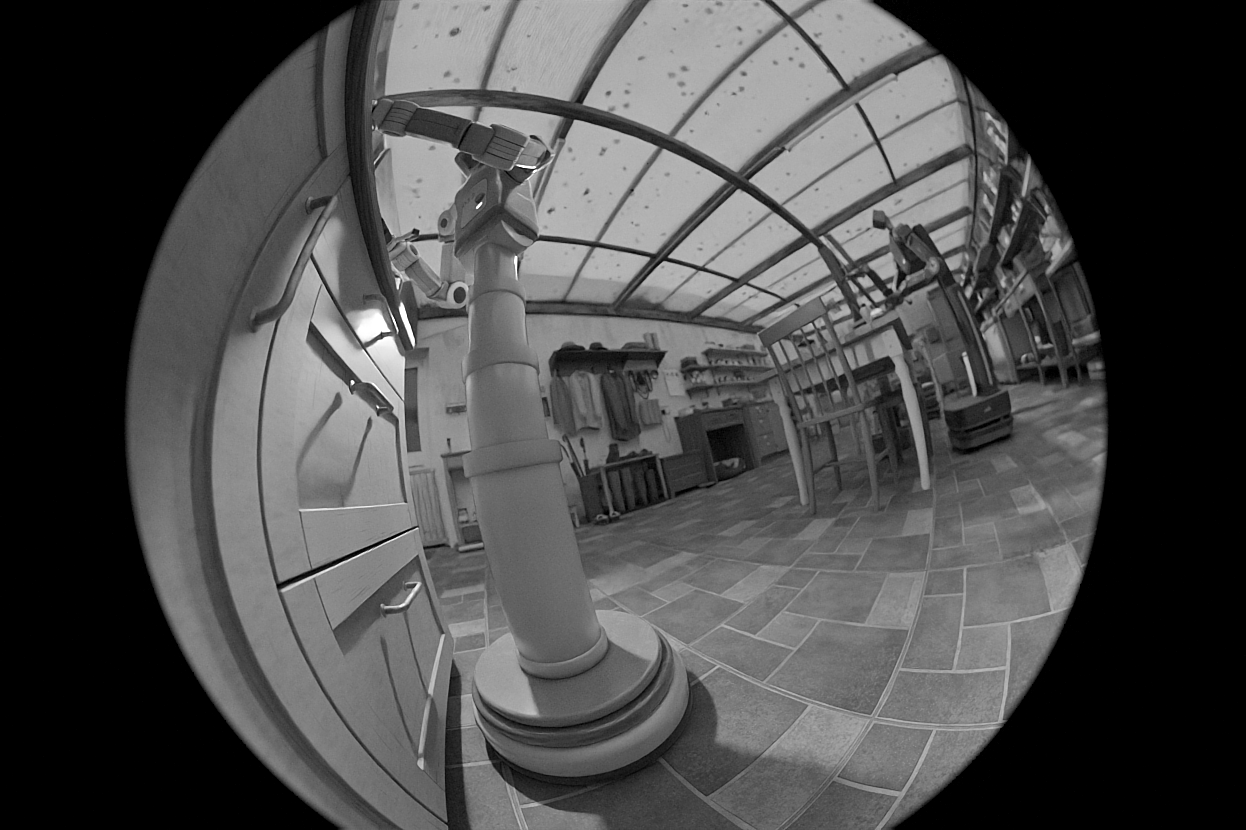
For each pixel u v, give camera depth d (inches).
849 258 99.16
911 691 4.07
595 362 131.67
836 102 22.21
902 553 17.62
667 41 18.46
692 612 25.76
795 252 97.36
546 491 14.90
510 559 13.21
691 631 22.10
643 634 15.68
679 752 8.14
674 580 35.78
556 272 104.45
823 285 128.06
